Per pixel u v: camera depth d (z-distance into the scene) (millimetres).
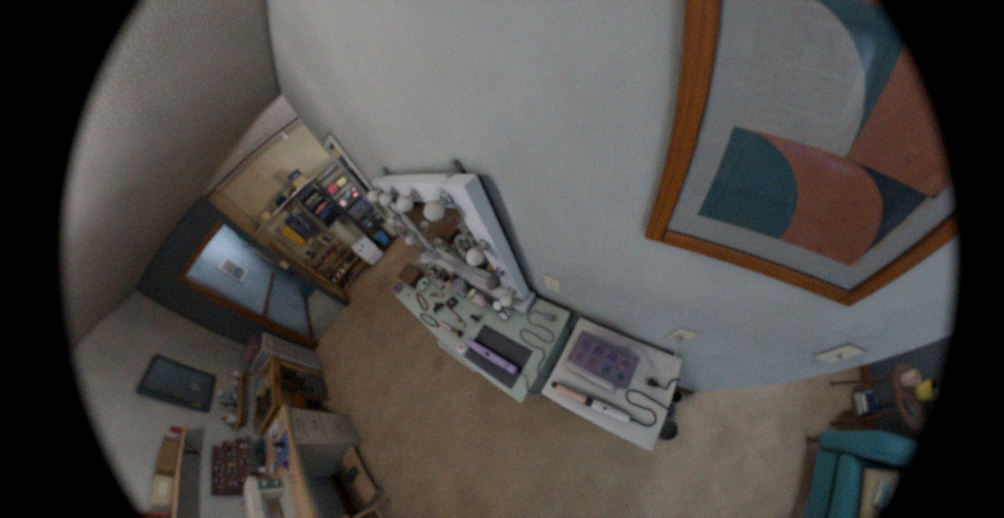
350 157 1014
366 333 2151
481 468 1039
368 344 2033
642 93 182
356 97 482
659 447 818
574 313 937
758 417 624
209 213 921
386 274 2759
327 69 415
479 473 1017
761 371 371
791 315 210
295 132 1734
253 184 1499
